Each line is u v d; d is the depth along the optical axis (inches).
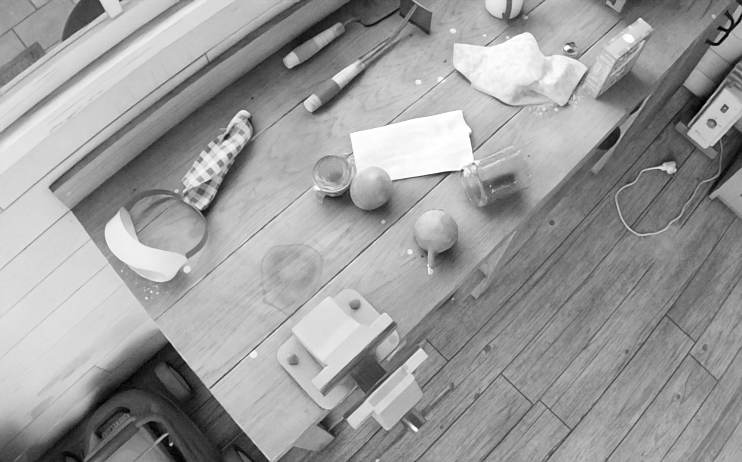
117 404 62.22
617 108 42.54
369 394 29.53
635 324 71.04
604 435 65.66
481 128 41.70
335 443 65.70
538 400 67.52
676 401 67.01
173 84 39.72
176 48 37.40
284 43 44.58
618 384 68.08
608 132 41.97
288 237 38.35
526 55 41.68
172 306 36.49
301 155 40.80
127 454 54.66
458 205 39.23
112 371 63.48
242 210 39.13
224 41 40.57
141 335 62.97
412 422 31.39
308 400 34.17
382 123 41.84
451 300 63.44
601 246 75.33
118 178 40.21
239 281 37.15
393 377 29.88
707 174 79.81
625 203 77.87
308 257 37.80
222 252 37.92
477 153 40.85
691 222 76.70
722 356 69.10
